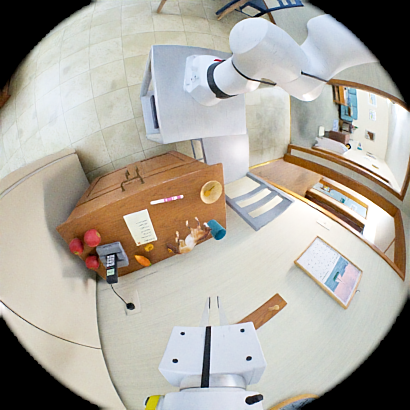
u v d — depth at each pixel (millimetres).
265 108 1405
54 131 595
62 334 133
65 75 381
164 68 301
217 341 99
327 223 669
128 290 550
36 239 251
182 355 80
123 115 864
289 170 2278
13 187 162
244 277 554
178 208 585
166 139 437
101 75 580
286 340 265
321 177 3590
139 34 467
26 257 168
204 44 738
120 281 594
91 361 138
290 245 635
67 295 291
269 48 92
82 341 191
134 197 472
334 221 666
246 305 442
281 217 827
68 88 478
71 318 231
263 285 498
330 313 267
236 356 73
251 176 1100
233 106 476
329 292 333
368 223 1595
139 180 608
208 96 362
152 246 604
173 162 769
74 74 432
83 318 292
